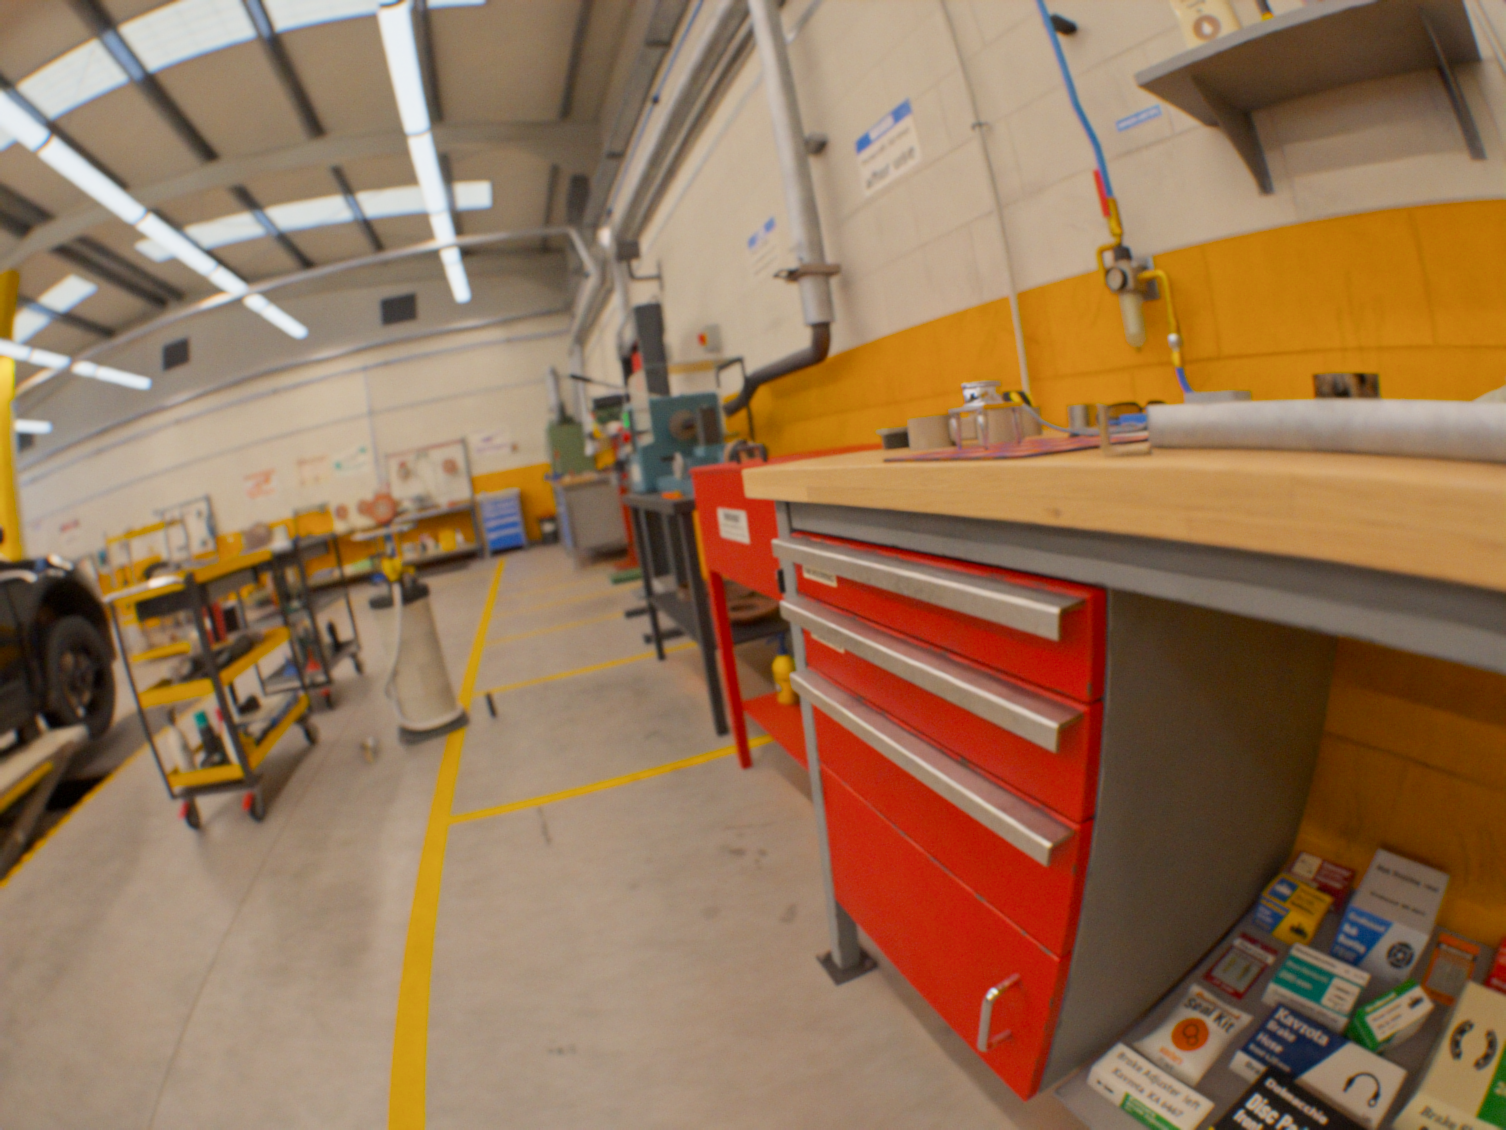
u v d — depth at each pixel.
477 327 8.358
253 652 1.832
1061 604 0.380
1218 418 0.316
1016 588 0.434
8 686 1.327
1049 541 0.414
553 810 1.700
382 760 2.106
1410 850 0.522
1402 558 0.159
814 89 1.700
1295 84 0.463
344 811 1.706
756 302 2.517
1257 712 0.527
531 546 9.076
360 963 1.016
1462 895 0.399
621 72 3.919
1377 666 0.613
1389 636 0.187
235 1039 0.692
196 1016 0.708
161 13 1.488
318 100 3.482
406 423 8.153
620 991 0.992
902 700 0.641
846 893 0.895
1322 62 0.383
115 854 1.222
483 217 6.996
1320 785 0.714
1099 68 0.808
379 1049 0.783
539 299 8.645
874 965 0.990
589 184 5.819
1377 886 0.474
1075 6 0.780
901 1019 0.854
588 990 0.995
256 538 5.096
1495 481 0.114
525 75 4.091
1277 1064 0.366
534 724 2.366
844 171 1.691
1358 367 0.576
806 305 1.808
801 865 1.340
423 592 2.328
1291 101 0.508
